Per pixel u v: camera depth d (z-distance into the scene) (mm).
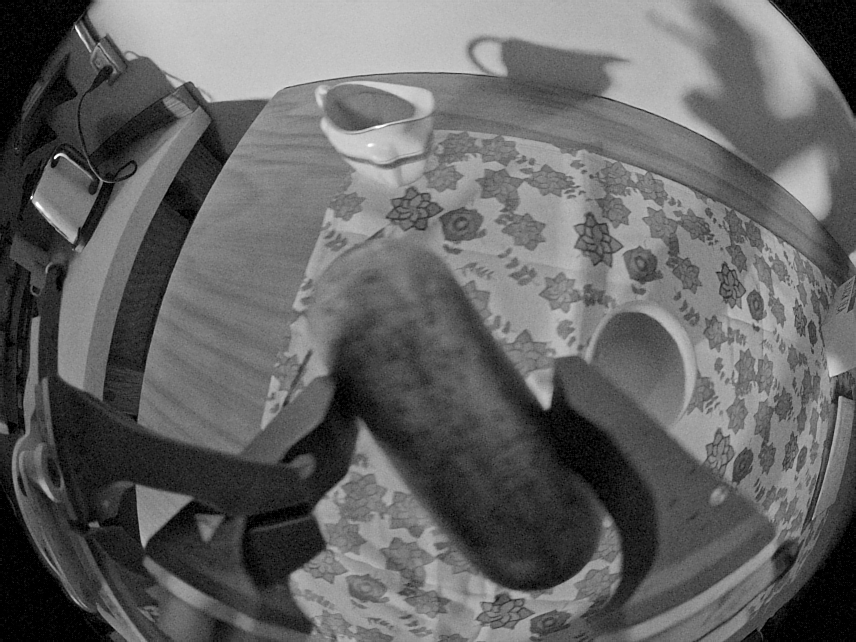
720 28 82
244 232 250
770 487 120
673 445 55
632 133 226
